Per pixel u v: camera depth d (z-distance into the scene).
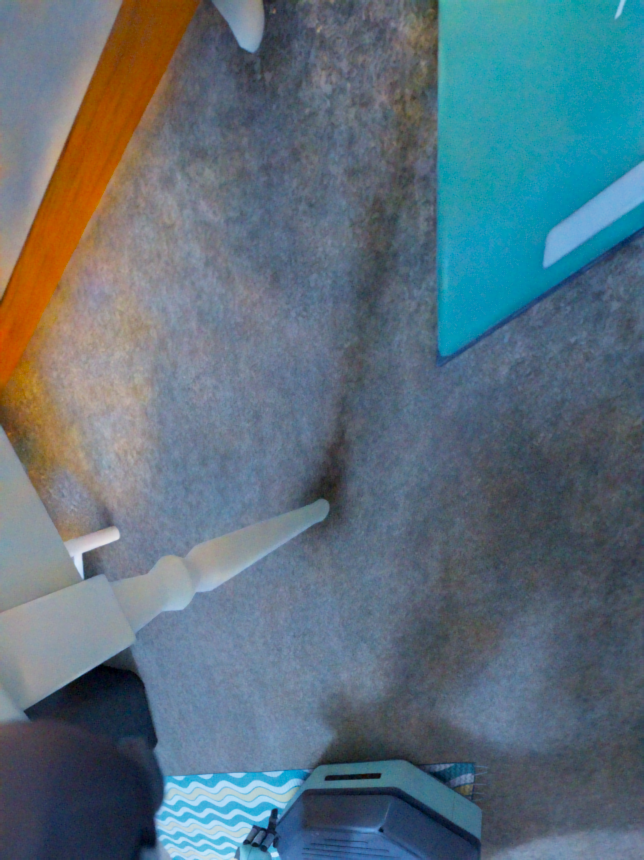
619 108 0.275
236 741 1.094
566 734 0.649
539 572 0.521
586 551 0.486
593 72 0.270
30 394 0.690
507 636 0.592
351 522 0.587
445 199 0.330
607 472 0.434
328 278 0.434
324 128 0.372
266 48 0.358
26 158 0.414
